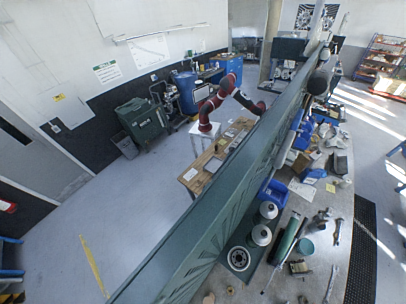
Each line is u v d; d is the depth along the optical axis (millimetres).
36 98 1334
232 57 3391
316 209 841
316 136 1291
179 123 3082
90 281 1288
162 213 1836
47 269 1357
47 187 1791
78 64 1542
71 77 1545
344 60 4696
